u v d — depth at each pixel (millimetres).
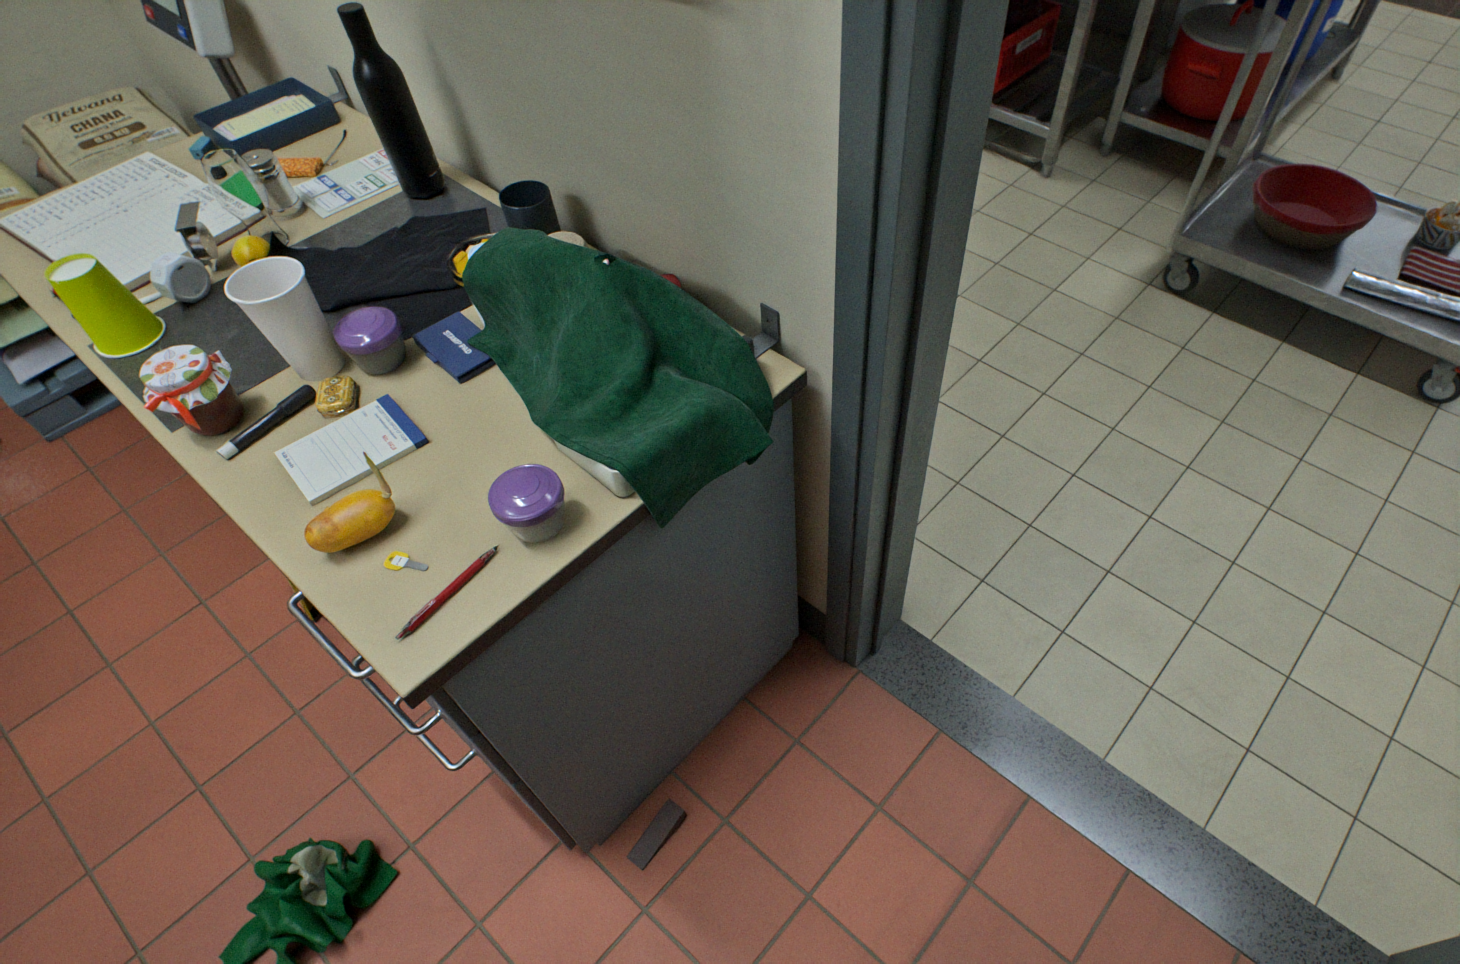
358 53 1143
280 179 1244
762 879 1409
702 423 953
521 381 1051
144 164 1362
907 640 1685
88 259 1050
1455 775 1506
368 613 852
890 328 945
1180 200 2631
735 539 1192
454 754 1548
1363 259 2157
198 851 1446
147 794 1508
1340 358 2179
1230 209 2301
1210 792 1490
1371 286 2037
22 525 1888
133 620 1732
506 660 913
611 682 1131
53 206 1289
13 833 1468
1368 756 1527
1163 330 2254
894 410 1086
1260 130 2576
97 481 1966
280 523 924
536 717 1027
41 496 1943
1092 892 1390
